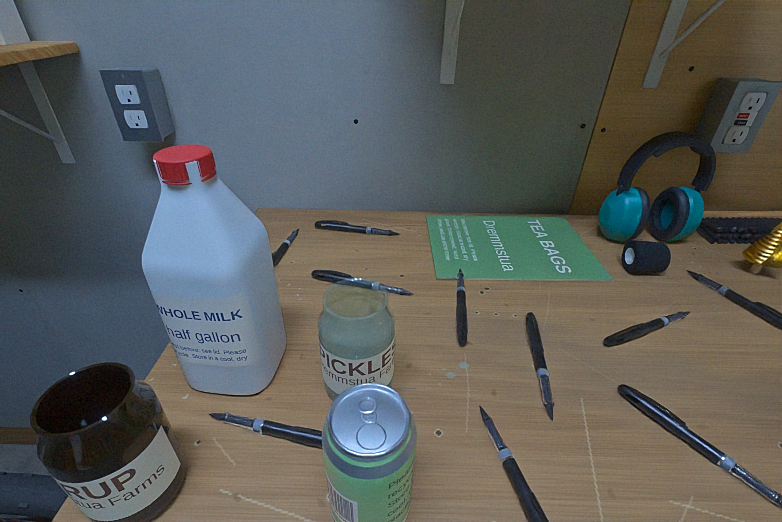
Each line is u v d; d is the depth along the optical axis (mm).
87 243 864
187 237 326
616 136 714
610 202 669
